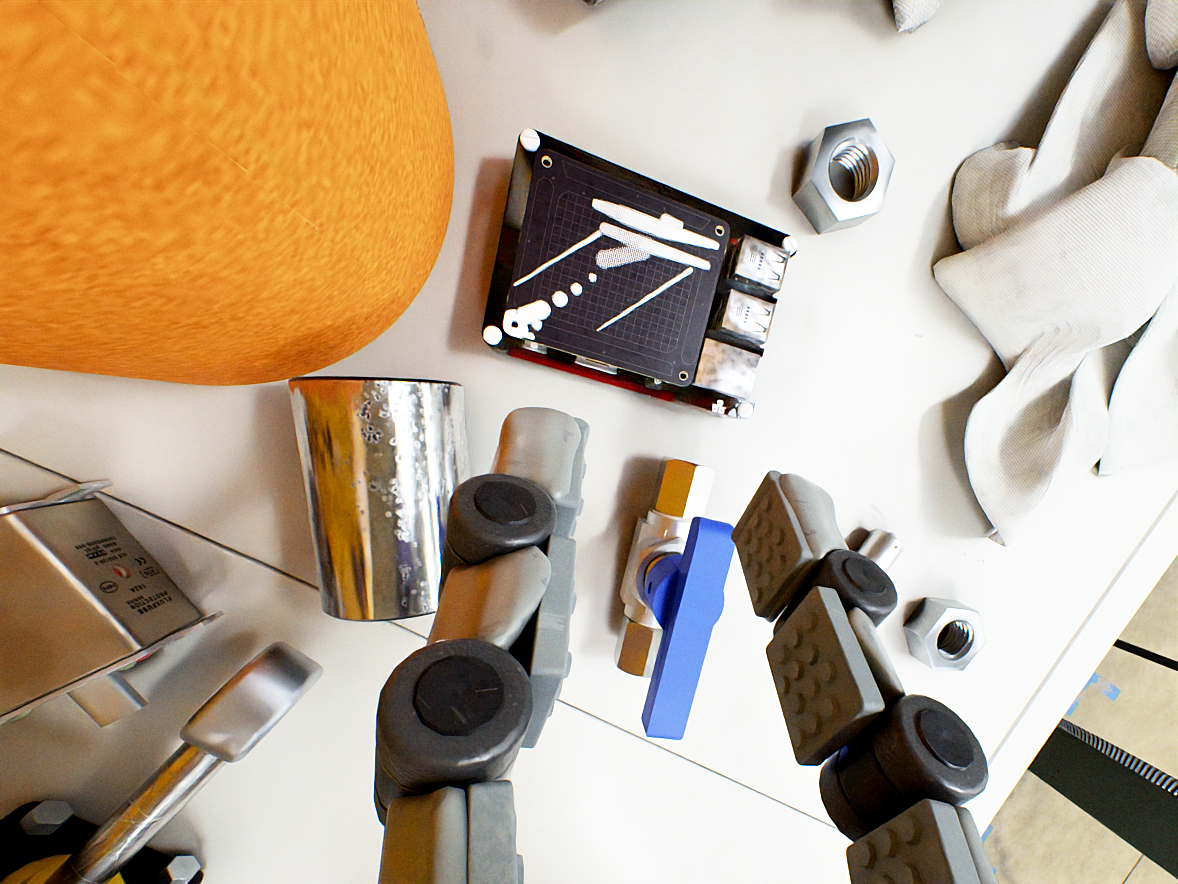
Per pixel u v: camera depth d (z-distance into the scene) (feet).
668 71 0.624
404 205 0.466
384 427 0.490
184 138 0.248
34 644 0.510
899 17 0.645
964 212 0.719
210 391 0.581
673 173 0.646
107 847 0.538
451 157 0.576
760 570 0.311
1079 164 0.723
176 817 0.658
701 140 0.646
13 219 0.225
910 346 0.763
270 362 0.506
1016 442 0.809
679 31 0.619
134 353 0.381
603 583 0.726
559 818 0.780
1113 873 5.871
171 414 0.578
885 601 0.265
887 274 0.734
